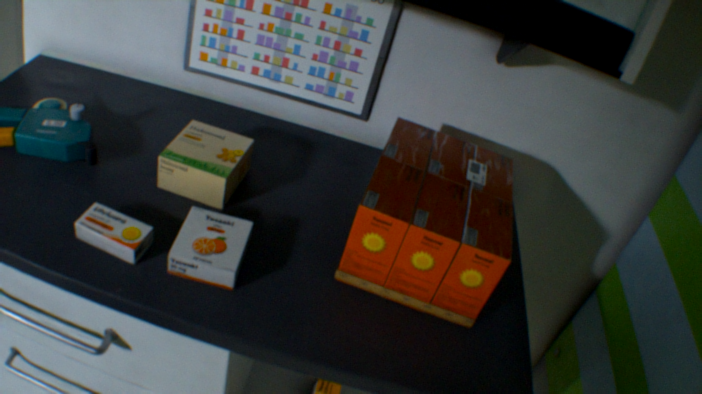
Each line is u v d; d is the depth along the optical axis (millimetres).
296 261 648
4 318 640
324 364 543
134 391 671
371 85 828
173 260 570
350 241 600
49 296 577
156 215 647
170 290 565
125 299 539
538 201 910
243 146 714
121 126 769
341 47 798
